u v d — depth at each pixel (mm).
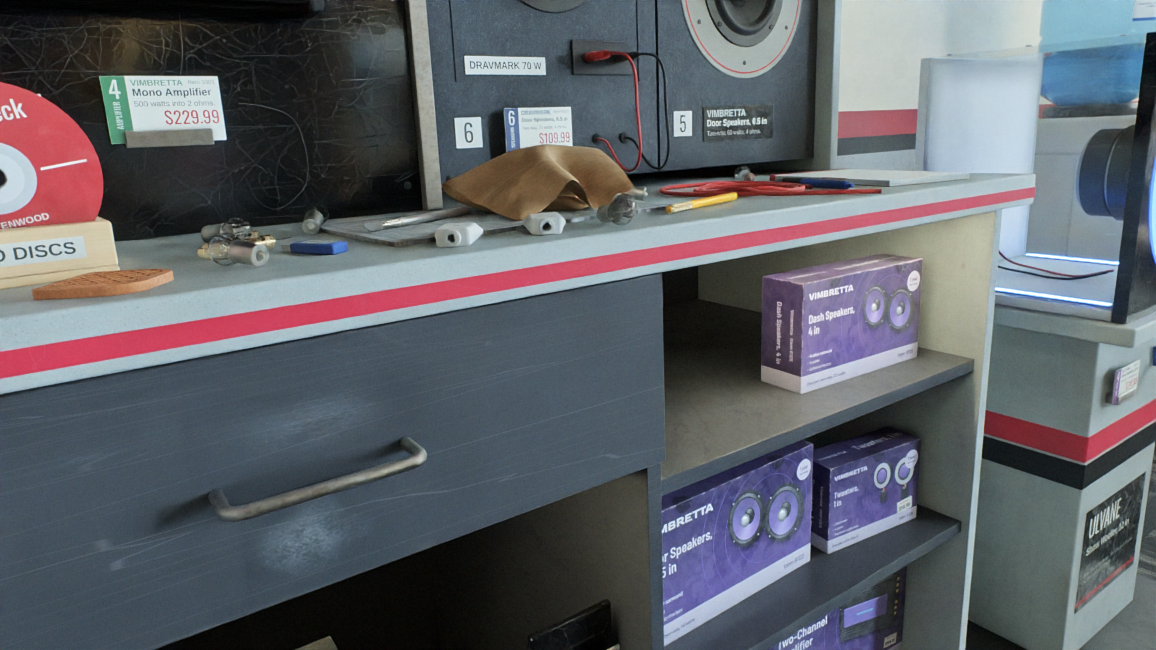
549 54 925
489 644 1121
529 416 605
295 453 500
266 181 762
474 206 746
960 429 1110
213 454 471
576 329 618
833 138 1215
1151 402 1399
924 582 1204
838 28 1178
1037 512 1342
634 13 988
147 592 462
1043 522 1336
